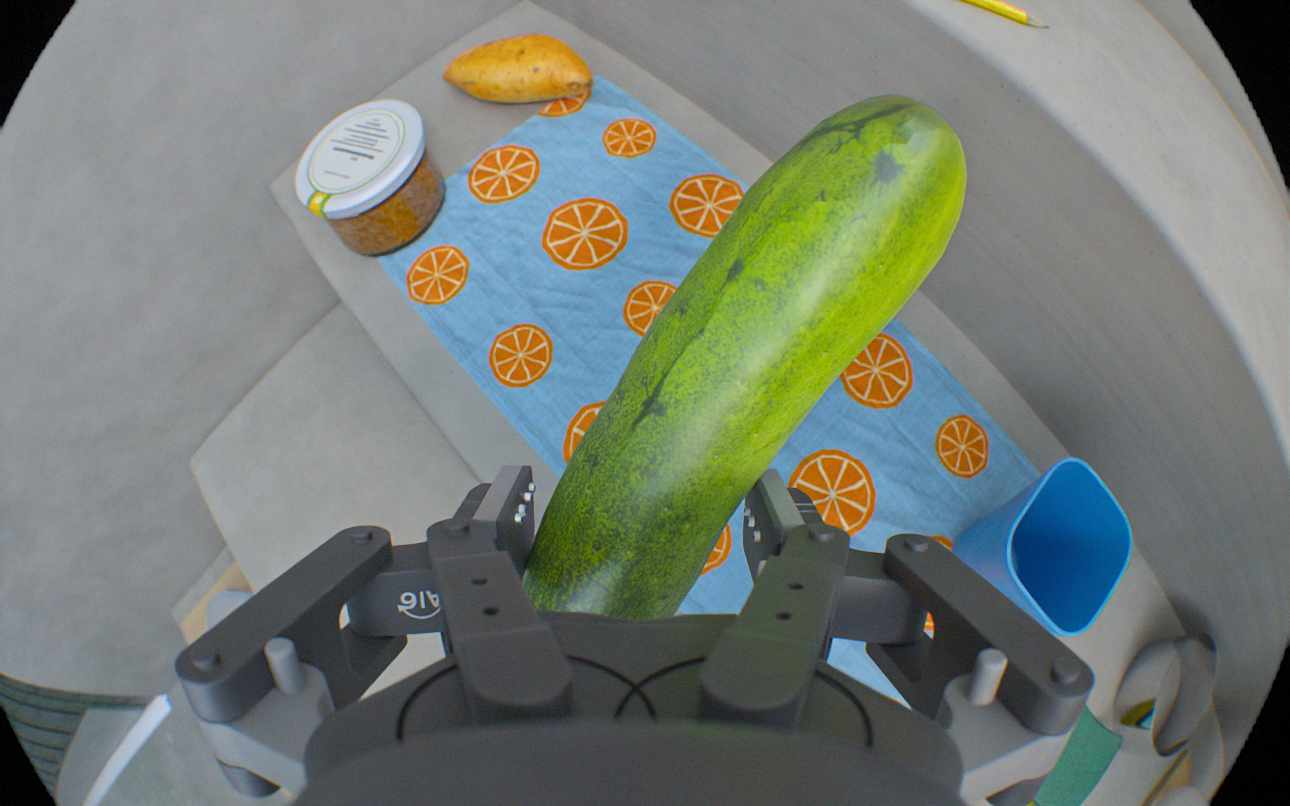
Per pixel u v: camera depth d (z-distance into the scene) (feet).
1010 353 1.062
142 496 1.741
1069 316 0.858
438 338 1.220
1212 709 0.834
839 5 0.795
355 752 0.213
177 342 1.498
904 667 0.364
